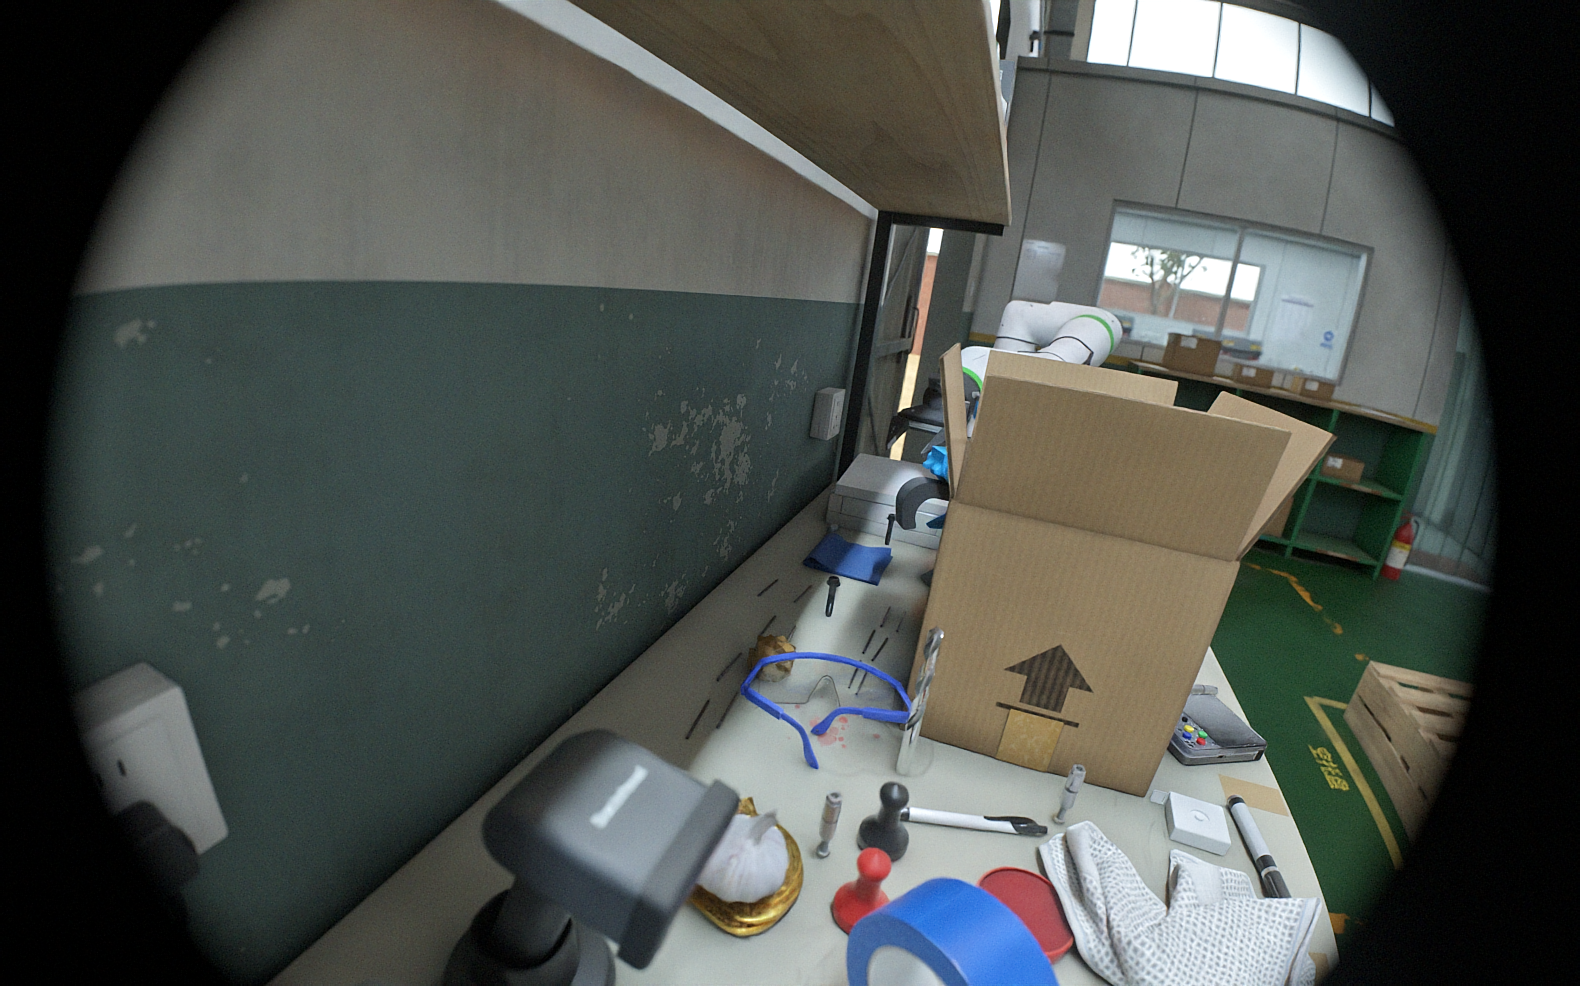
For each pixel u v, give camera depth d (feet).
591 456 1.779
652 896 0.752
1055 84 13.264
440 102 1.063
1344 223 11.817
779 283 2.834
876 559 3.295
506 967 1.012
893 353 11.876
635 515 2.085
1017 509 1.715
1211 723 2.090
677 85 1.740
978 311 15.219
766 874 1.262
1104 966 1.231
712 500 2.664
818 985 1.211
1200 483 1.503
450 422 1.281
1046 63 13.125
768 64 1.510
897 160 2.451
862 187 3.214
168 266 0.725
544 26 1.233
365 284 1.026
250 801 0.990
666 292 1.957
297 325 0.930
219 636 0.904
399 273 1.084
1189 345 12.671
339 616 1.119
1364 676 6.744
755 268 2.550
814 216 3.069
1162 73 12.333
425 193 1.090
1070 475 1.616
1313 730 6.750
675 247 1.946
